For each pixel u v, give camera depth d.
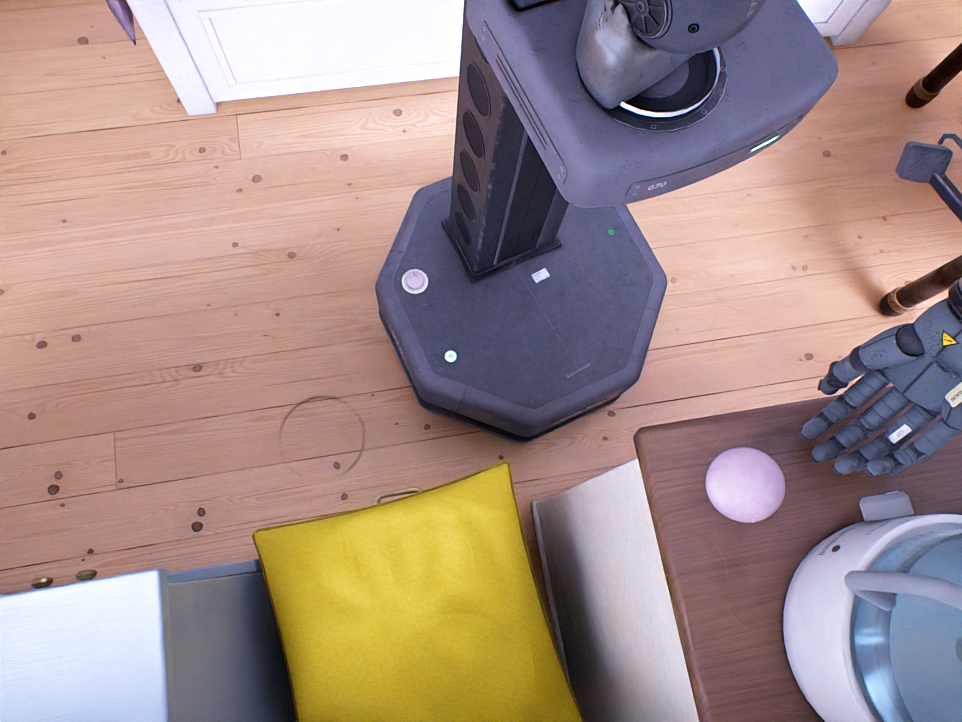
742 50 0.633
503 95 0.759
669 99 0.614
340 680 0.835
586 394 1.207
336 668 0.841
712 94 0.617
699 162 0.623
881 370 0.543
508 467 0.970
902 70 1.744
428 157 1.598
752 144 0.639
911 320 1.561
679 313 1.532
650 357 1.500
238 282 1.489
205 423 1.405
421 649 0.853
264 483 1.380
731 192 1.621
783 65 0.632
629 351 1.231
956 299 0.444
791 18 0.646
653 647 0.699
